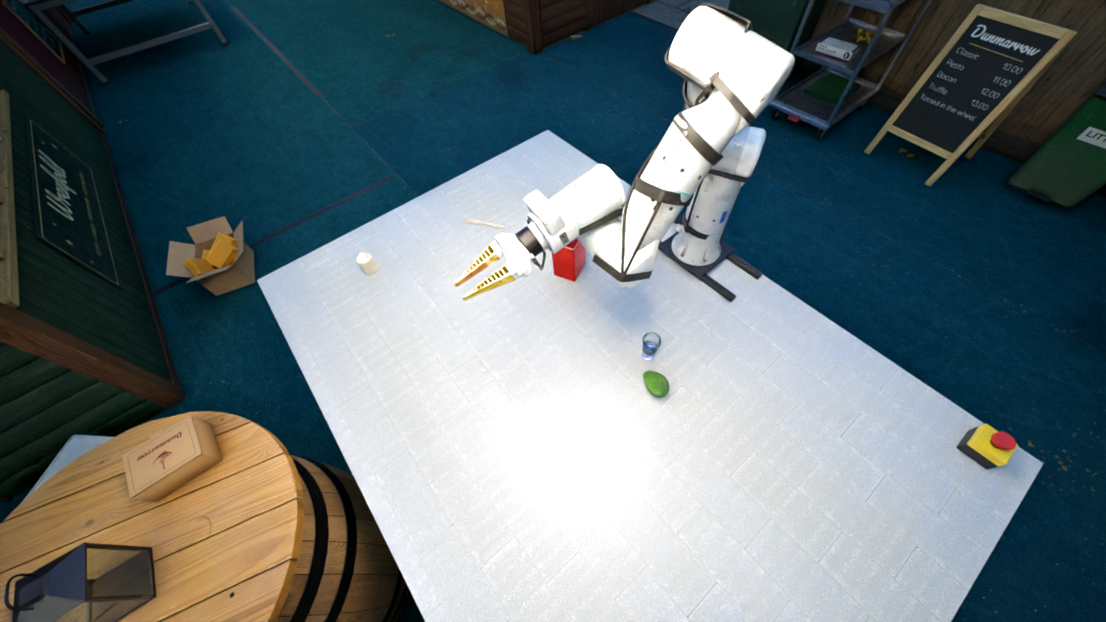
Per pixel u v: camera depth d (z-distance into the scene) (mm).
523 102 3629
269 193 3094
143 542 886
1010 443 896
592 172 806
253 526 892
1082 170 2408
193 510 917
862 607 813
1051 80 2533
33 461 1873
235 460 975
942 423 1004
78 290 1980
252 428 1018
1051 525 1642
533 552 895
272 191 3106
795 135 3155
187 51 4594
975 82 2440
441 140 3367
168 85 4159
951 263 2394
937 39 2818
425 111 3630
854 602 818
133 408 2022
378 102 3758
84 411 1879
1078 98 2491
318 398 1129
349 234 1489
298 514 906
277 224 2894
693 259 1280
